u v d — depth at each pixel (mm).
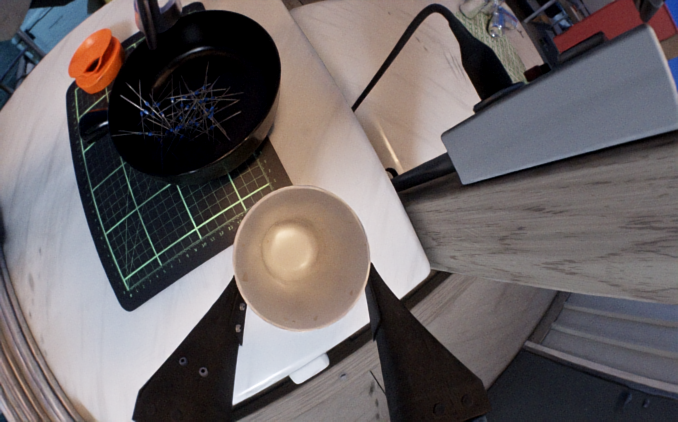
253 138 171
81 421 137
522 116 105
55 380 134
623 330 797
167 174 147
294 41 235
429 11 147
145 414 53
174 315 195
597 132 67
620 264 72
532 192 120
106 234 177
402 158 515
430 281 1163
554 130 90
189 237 201
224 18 165
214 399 68
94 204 173
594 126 67
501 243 164
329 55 483
